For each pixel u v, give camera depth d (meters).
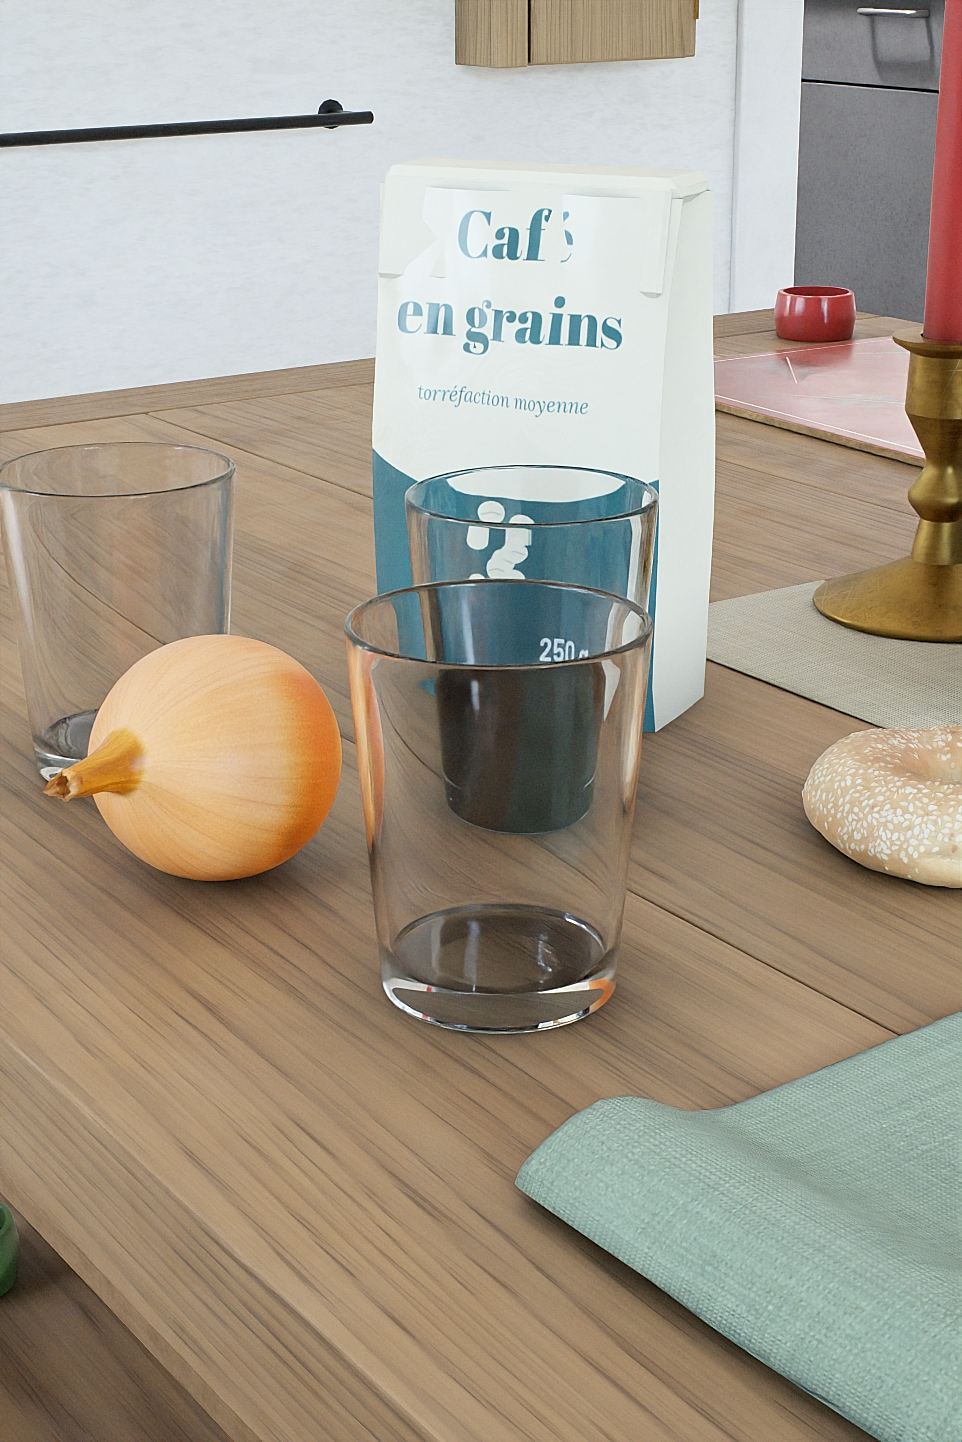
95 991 0.594
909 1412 0.409
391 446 0.781
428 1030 0.572
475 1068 0.554
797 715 0.793
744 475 1.123
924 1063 0.547
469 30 2.269
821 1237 0.446
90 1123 0.534
